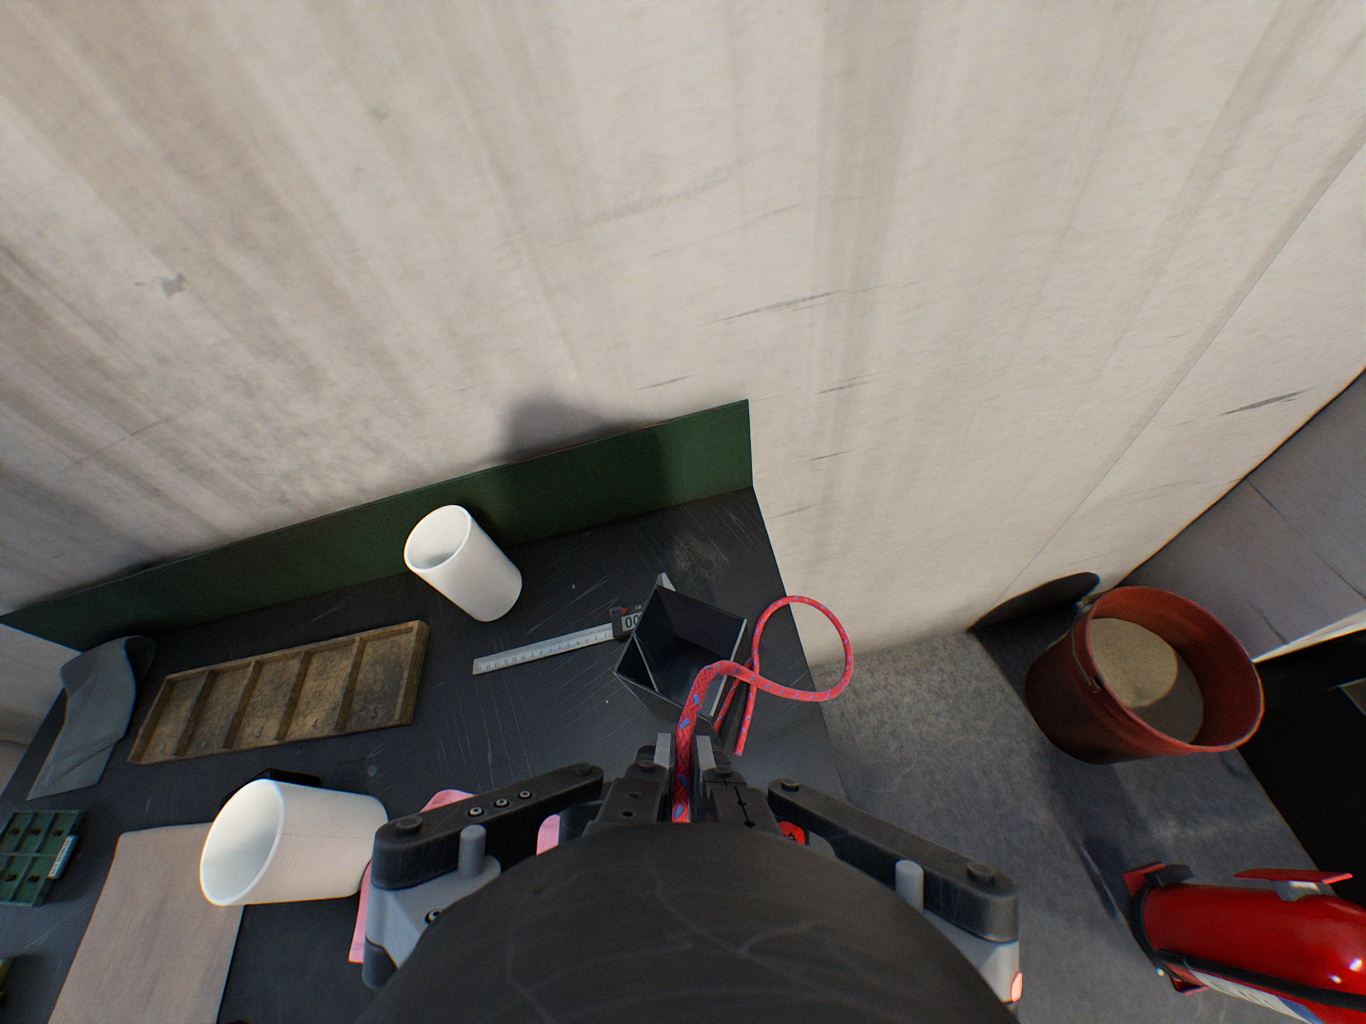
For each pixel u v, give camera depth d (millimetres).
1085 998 669
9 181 212
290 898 287
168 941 337
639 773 118
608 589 455
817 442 482
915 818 888
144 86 197
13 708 791
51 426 336
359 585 538
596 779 113
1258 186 300
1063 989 684
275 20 191
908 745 967
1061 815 826
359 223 269
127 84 195
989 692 986
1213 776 786
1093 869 765
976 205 304
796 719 346
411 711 420
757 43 226
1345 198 310
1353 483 524
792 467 509
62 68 184
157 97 202
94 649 526
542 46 218
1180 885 657
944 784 909
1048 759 884
